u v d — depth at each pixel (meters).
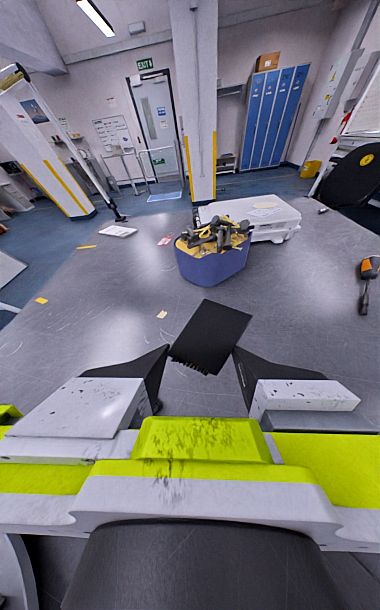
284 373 0.076
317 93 3.299
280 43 2.958
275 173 4.169
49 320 0.406
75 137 4.001
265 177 4.018
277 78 3.120
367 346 0.273
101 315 0.397
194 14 1.475
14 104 2.115
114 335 0.351
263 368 0.081
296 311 0.337
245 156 4.242
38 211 4.423
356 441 0.051
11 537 0.166
